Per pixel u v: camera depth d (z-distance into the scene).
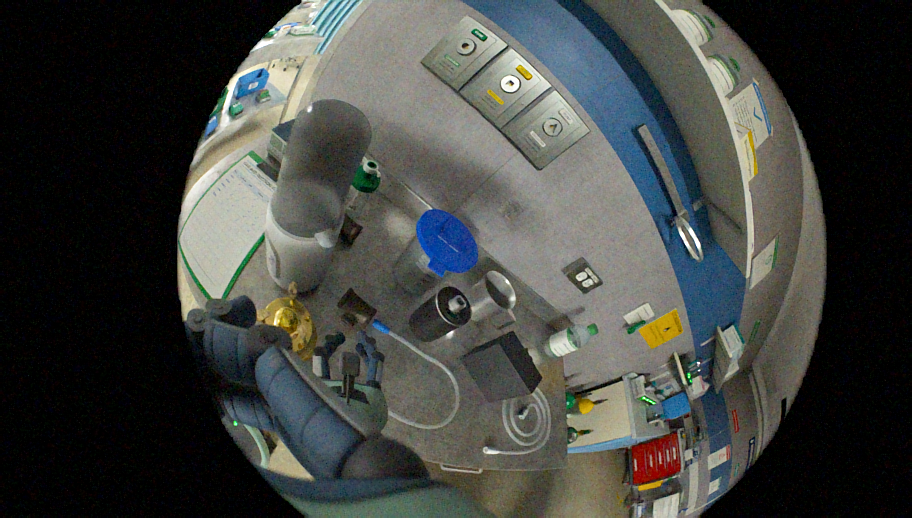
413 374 0.376
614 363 1.118
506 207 0.582
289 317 0.180
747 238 0.320
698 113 0.264
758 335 1.068
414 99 0.418
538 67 0.364
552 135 0.424
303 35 0.473
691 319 0.853
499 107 0.401
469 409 0.413
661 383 1.433
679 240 0.594
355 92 0.390
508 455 0.392
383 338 0.373
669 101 0.335
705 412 1.933
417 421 0.320
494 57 0.335
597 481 1.554
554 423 0.561
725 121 0.198
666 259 0.645
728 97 0.273
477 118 0.449
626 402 1.084
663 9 0.103
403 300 0.455
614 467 1.905
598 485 1.515
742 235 0.342
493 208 0.593
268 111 0.922
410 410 0.325
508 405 0.493
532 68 0.343
